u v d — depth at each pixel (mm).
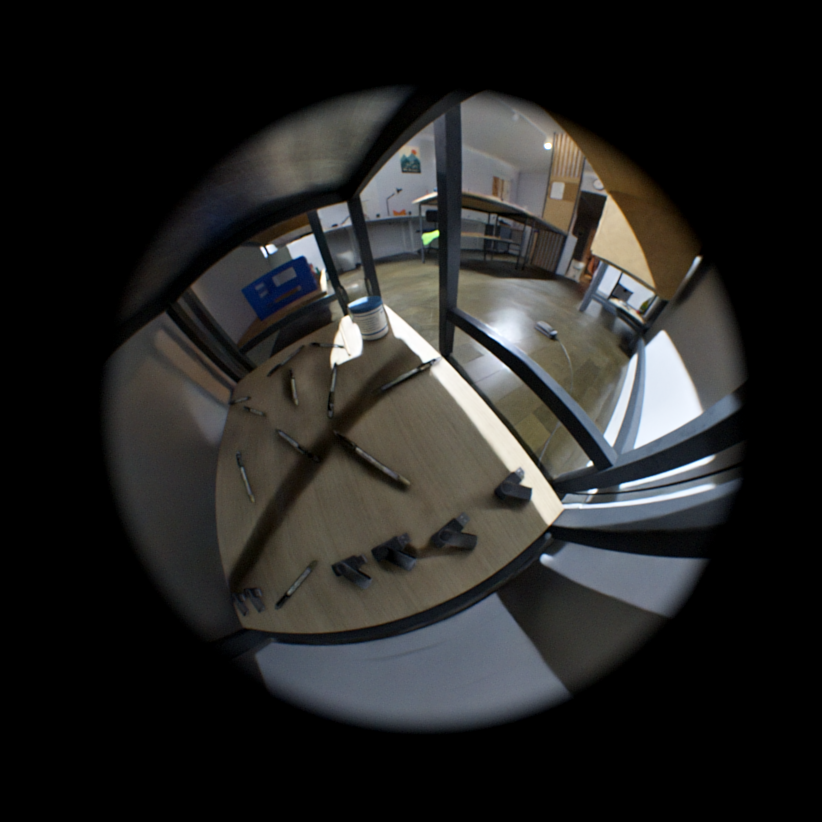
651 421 144
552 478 285
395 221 1702
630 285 1052
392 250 2316
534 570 138
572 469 286
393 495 179
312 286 476
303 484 185
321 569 123
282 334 784
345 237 1722
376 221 1515
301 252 1066
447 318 370
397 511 169
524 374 247
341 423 237
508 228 2133
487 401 405
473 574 122
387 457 206
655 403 154
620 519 59
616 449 155
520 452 195
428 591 114
